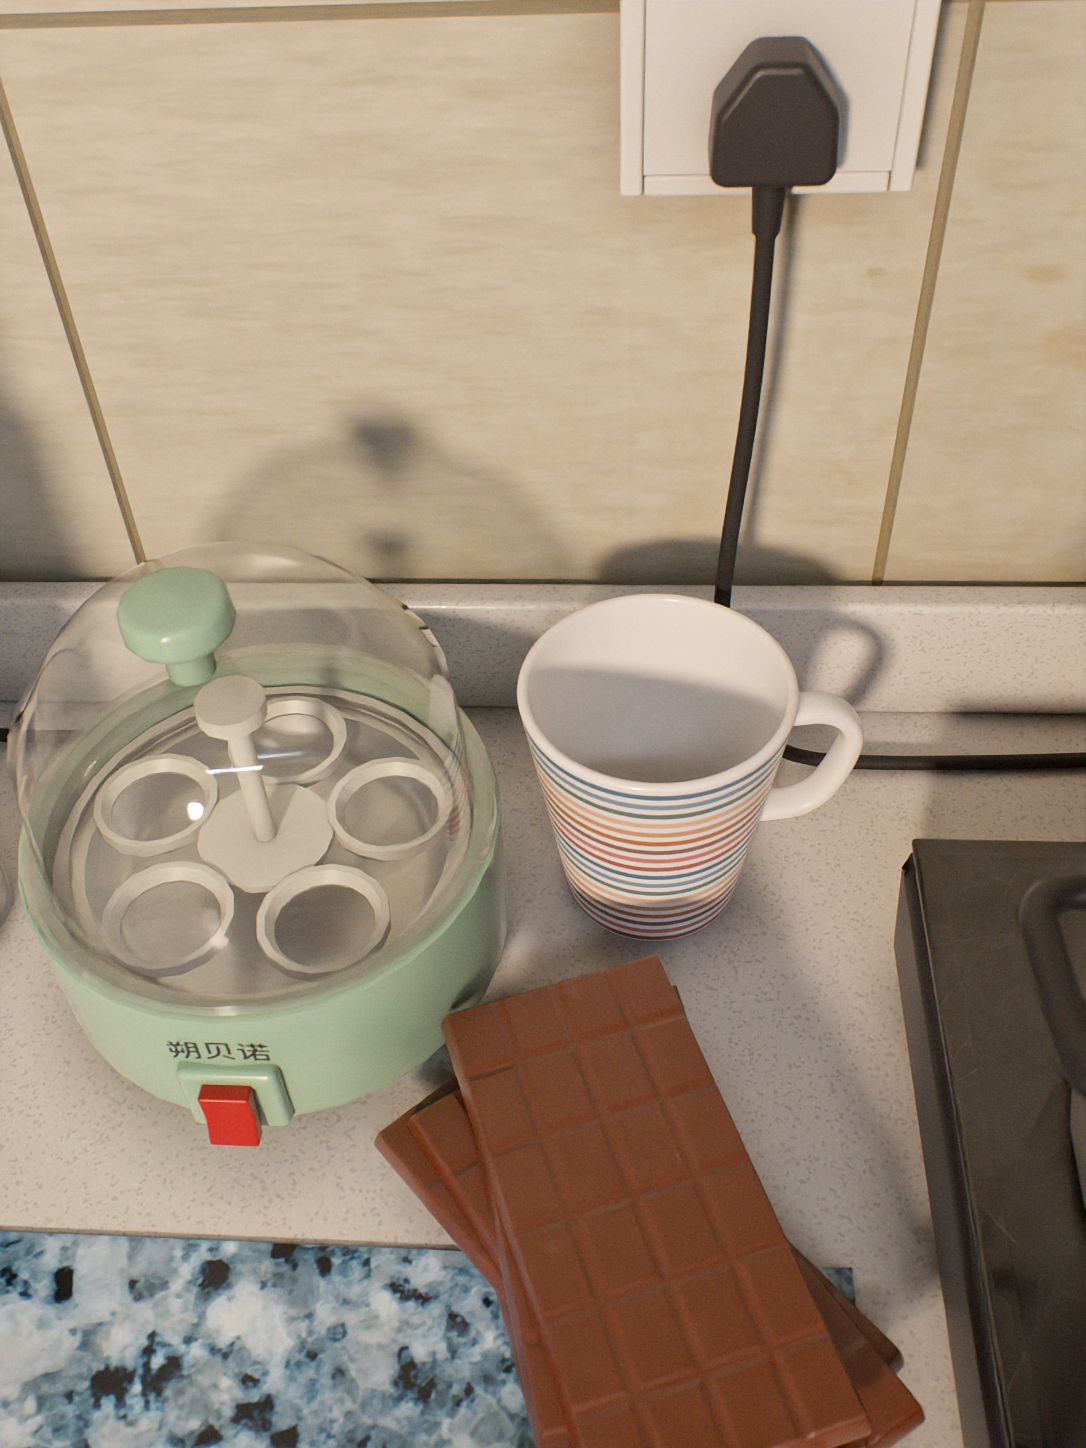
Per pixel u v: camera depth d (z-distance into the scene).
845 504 0.552
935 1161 0.433
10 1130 0.491
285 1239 0.460
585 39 0.434
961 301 0.488
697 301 0.494
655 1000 0.458
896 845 0.557
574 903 0.545
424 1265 0.450
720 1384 0.376
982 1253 0.387
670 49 0.401
